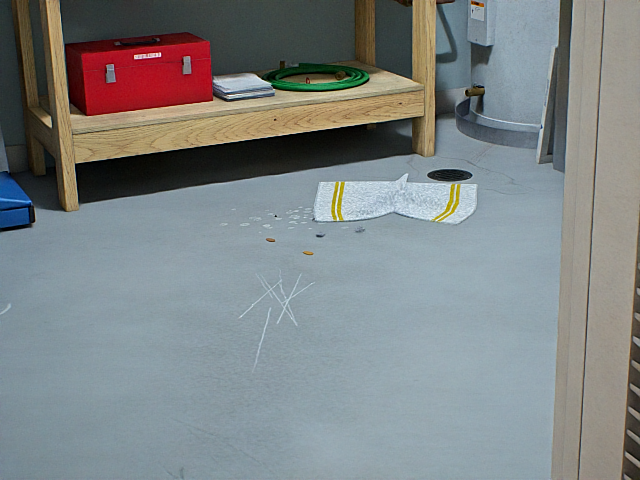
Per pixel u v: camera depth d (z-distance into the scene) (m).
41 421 2.309
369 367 2.501
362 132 4.343
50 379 2.482
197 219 3.447
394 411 2.314
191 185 3.766
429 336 2.641
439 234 3.276
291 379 2.456
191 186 3.756
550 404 2.327
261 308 2.813
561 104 3.750
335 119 3.829
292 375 2.473
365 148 4.134
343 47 4.334
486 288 2.899
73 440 2.236
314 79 4.051
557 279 2.944
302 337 2.652
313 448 2.187
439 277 2.974
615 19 1.413
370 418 2.290
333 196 3.609
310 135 4.319
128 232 3.352
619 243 1.472
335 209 3.490
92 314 2.803
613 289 1.498
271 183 3.767
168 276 3.023
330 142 4.221
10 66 3.854
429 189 3.655
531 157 3.979
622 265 1.473
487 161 3.946
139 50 3.630
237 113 3.682
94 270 3.076
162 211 3.524
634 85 1.398
